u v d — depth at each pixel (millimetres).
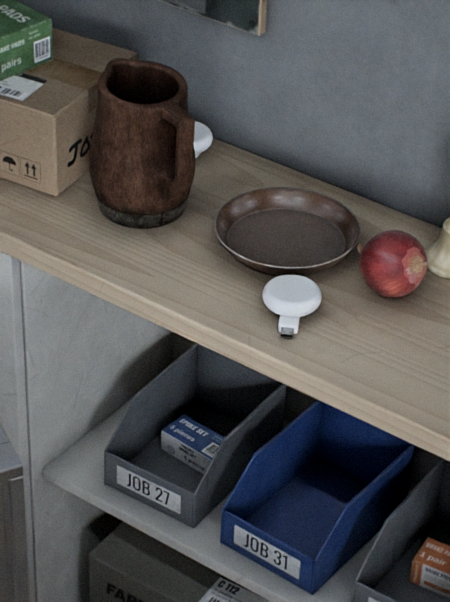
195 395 2394
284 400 2296
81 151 2101
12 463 1734
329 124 2092
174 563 2336
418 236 2039
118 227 2032
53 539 2380
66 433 2298
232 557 2152
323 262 1976
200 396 2392
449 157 2003
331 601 2095
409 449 2172
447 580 2085
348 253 1967
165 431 2293
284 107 2123
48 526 2354
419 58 1961
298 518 2211
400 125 2025
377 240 1898
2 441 1762
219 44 2138
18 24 2074
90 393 2311
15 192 2089
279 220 2047
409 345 1857
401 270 1882
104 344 2293
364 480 2271
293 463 2255
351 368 1819
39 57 2107
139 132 1949
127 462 2206
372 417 1779
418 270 1891
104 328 2276
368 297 1930
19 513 1770
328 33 2024
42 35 2093
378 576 2106
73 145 2077
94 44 2170
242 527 2128
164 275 1952
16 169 2091
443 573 2083
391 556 2120
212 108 2199
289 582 2119
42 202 2072
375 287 1902
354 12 1985
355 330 1876
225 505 2138
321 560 2080
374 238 1907
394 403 1772
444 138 1994
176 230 2031
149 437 2317
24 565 1817
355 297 1929
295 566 2096
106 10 2230
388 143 2049
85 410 2317
